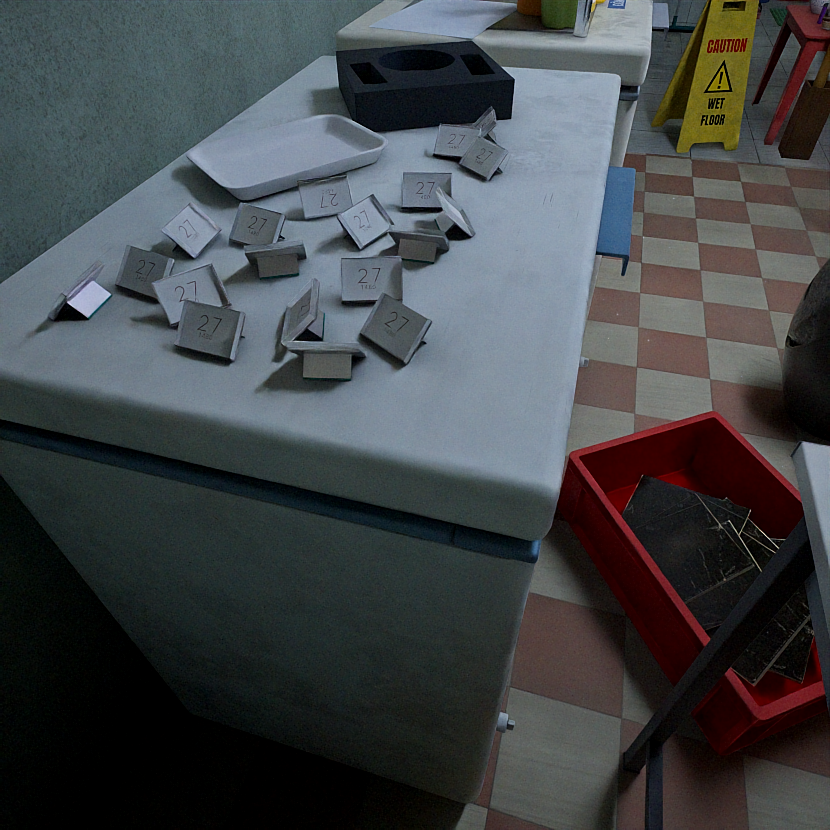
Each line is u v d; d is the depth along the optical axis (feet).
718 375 5.644
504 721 3.164
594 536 4.248
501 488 1.246
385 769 3.025
